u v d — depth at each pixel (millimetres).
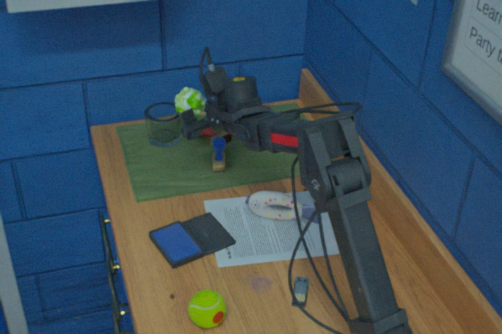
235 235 1438
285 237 1438
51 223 1946
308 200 1539
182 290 1310
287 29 1812
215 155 1615
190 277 1338
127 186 1562
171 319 1252
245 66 1839
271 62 1856
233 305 1283
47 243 1983
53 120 1764
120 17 1659
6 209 1876
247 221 1475
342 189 1066
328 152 1095
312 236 1443
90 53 1689
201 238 1423
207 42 1765
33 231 1944
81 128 1801
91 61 1702
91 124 1803
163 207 1506
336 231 1091
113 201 1517
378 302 1067
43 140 1788
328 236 1444
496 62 1055
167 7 1680
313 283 1335
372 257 1072
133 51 1720
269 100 1924
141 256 1381
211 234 1433
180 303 1283
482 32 1077
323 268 1368
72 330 2211
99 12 1637
